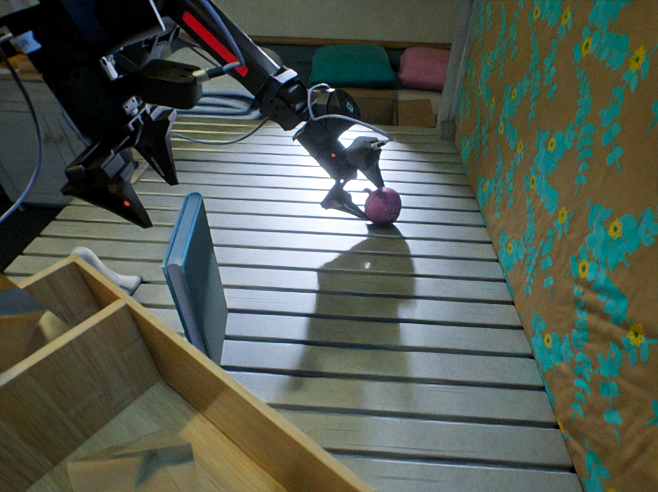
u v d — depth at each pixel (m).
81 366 0.313
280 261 0.708
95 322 0.308
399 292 0.659
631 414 0.377
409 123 1.399
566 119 0.519
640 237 0.377
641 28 0.391
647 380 0.359
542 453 0.472
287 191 0.875
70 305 0.374
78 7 0.320
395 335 0.594
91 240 0.739
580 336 0.463
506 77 0.732
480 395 0.525
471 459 0.467
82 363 0.312
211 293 0.513
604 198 0.434
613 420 0.401
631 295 0.385
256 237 0.756
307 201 0.850
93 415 0.343
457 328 0.606
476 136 0.889
